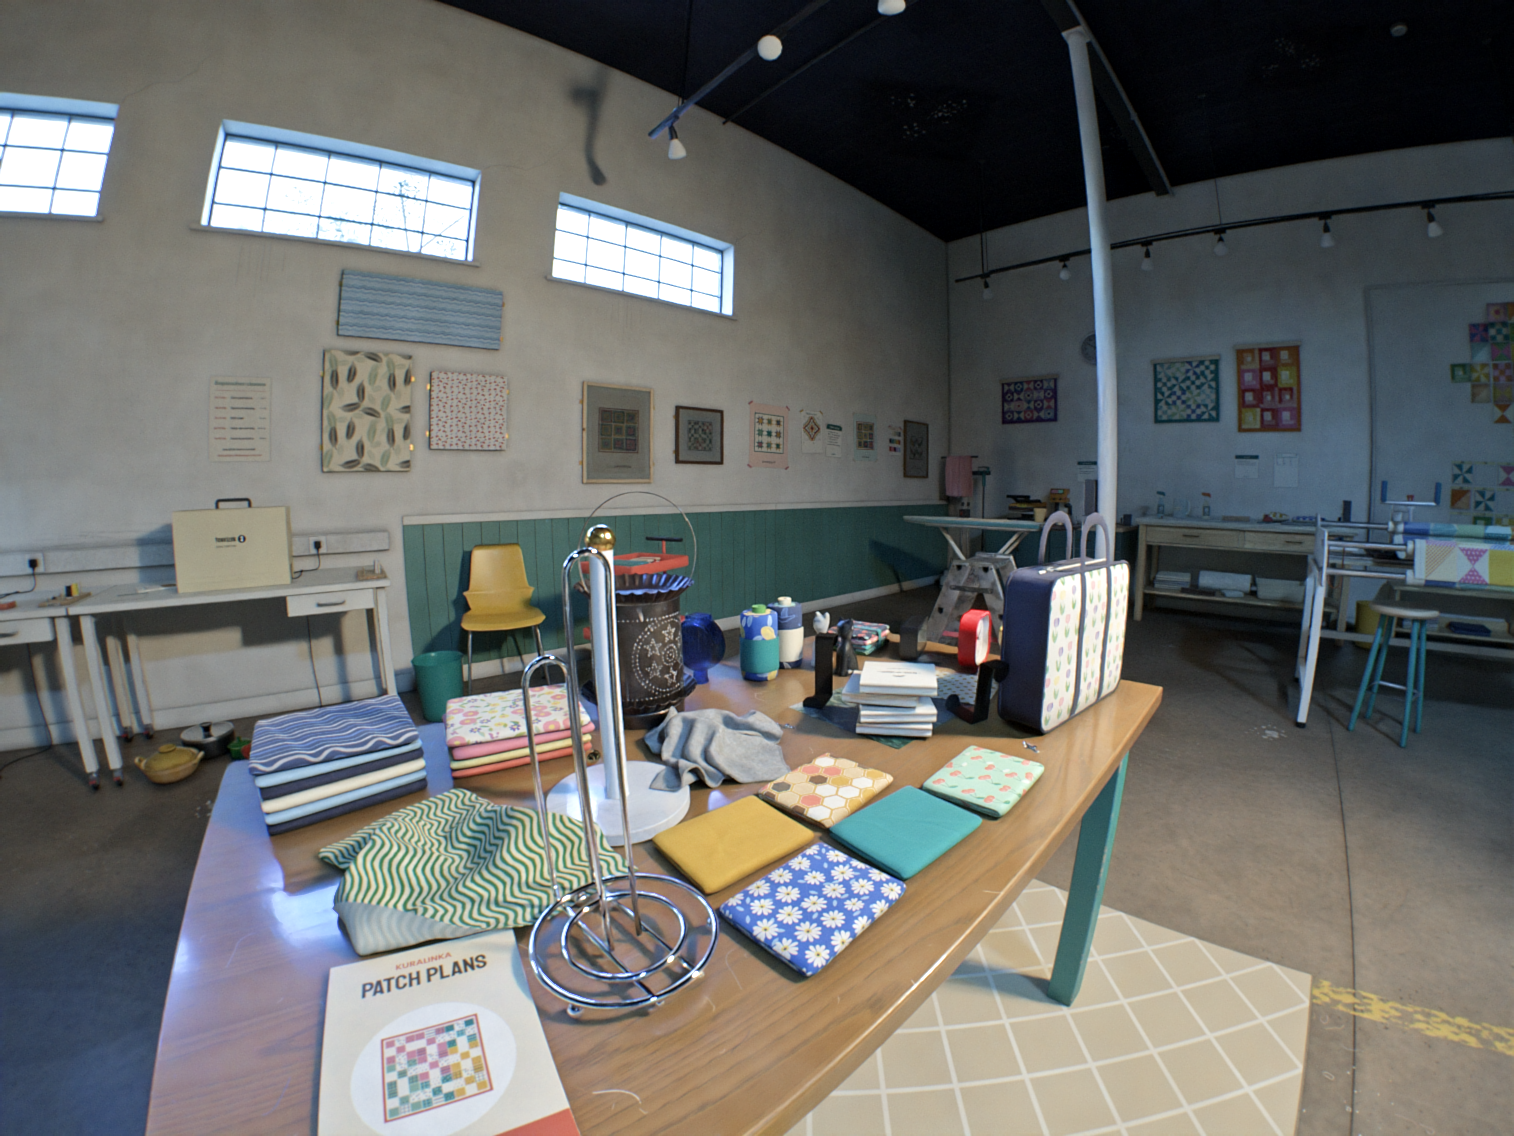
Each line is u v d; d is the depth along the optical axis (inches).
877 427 219.87
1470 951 30.92
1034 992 40.04
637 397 144.66
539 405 126.06
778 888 17.66
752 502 176.46
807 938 15.20
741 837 20.67
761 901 16.94
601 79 125.89
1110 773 27.21
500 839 18.12
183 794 54.39
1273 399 163.18
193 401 73.62
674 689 33.05
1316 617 84.23
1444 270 118.91
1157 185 175.00
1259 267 161.28
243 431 80.89
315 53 77.28
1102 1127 26.59
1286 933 41.00
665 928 15.96
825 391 197.39
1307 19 86.96
